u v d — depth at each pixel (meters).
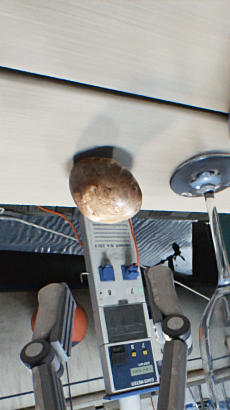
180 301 2.938
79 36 0.138
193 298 3.056
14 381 2.014
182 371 0.125
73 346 2.099
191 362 2.674
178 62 0.159
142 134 0.203
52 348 0.135
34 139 0.190
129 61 0.154
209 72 0.168
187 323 0.134
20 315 2.207
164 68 0.161
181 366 0.125
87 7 0.128
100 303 1.828
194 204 0.308
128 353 1.848
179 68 0.163
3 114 0.169
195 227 4.465
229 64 0.166
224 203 0.318
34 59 0.145
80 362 2.231
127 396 1.791
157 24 0.140
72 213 2.008
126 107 0.180
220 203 0.316
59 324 0.140
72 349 2.238
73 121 0.182
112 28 0.138
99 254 1.873
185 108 0.192
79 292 2.523
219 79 0.174
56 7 0.126
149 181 0.256
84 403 2.178
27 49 0.140
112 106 0.177
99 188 0.208
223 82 0.176
